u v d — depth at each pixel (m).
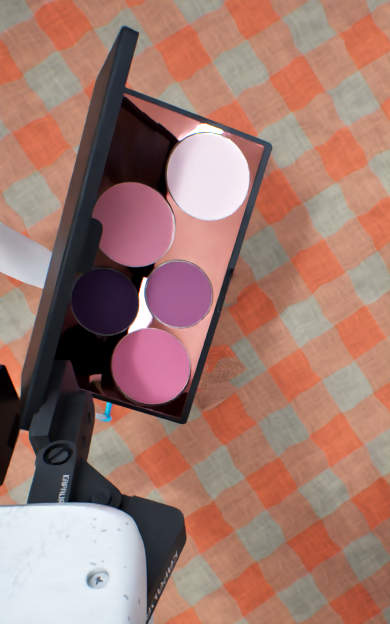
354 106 0.431
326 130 0.430
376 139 0.434
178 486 0.438
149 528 0.167
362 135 0.433
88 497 0.170
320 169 0.432
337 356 0.442
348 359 0.442
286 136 0.428
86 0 0.411
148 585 0.154
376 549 0.454
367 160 0.434
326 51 0.427
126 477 0.434
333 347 0.441
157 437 0.434
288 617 0.451
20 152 0.414
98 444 0.431
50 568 0.133
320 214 0.434
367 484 0.450
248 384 0.437
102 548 0.139
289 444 0.443
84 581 0.132
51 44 0.411
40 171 0.416
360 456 0.448
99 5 0.412
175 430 0.435
